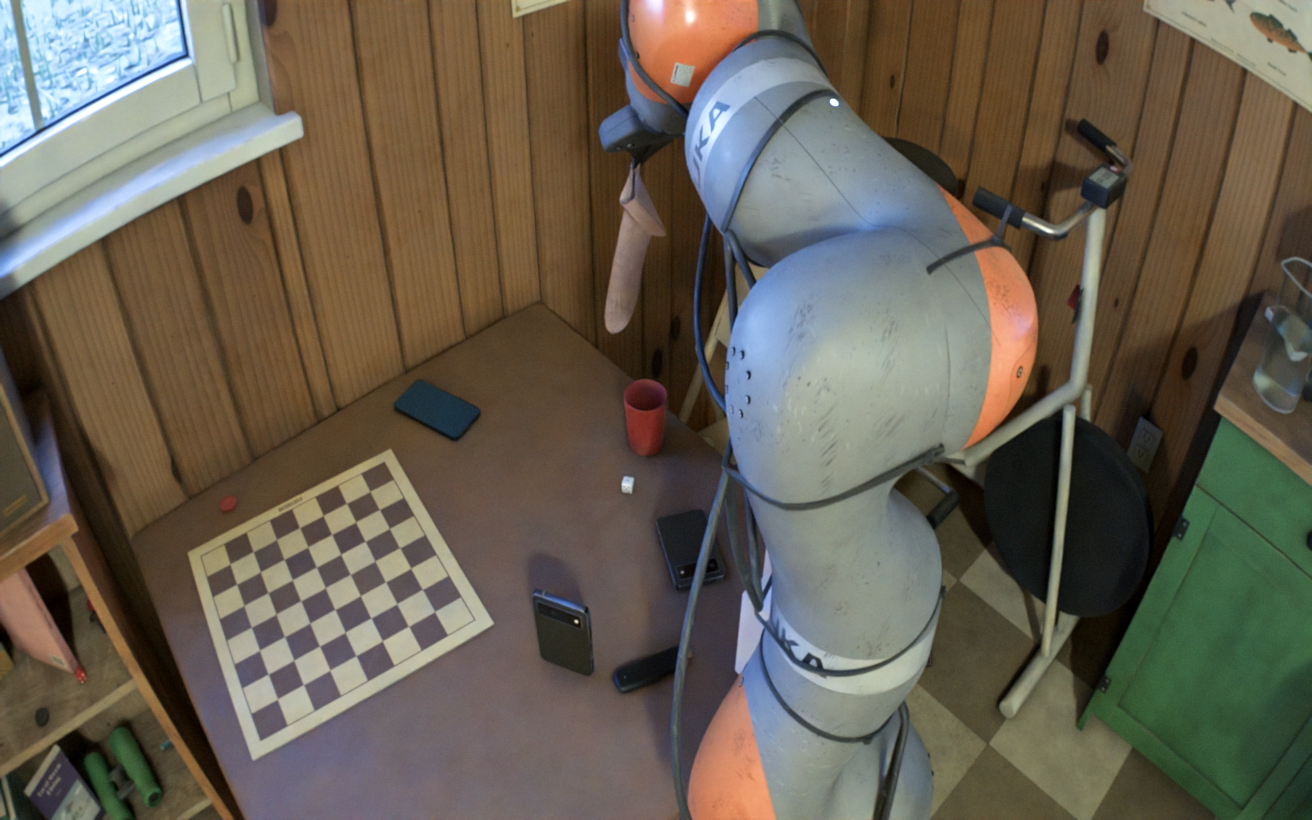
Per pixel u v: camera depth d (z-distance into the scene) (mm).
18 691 1016
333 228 1319
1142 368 1851
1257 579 1327
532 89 1482
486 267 1585
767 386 509
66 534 873
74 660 1066
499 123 1466
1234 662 1417
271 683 1056
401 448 1379
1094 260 1528
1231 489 1321
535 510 1298
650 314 1978
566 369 1527
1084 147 1770
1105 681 1703
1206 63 1453
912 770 745
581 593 1194
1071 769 1762
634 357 2002
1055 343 2027
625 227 1145
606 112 1627
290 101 1171
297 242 1285
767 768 683
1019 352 527
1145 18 1527
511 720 1051
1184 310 1716
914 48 2021
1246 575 1347
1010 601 2106
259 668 1071
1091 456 1694
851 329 491
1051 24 1712
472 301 1595
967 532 2269
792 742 666
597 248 1769
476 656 1115
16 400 875
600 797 983
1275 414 1236
